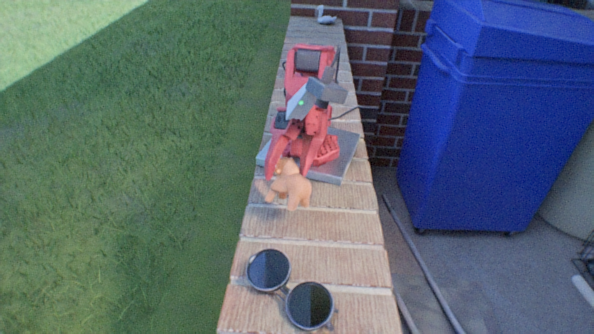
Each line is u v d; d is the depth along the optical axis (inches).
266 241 20.33
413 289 42.31
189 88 128.88
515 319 55.60
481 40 46.04
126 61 147.23
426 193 61.98
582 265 64.73
